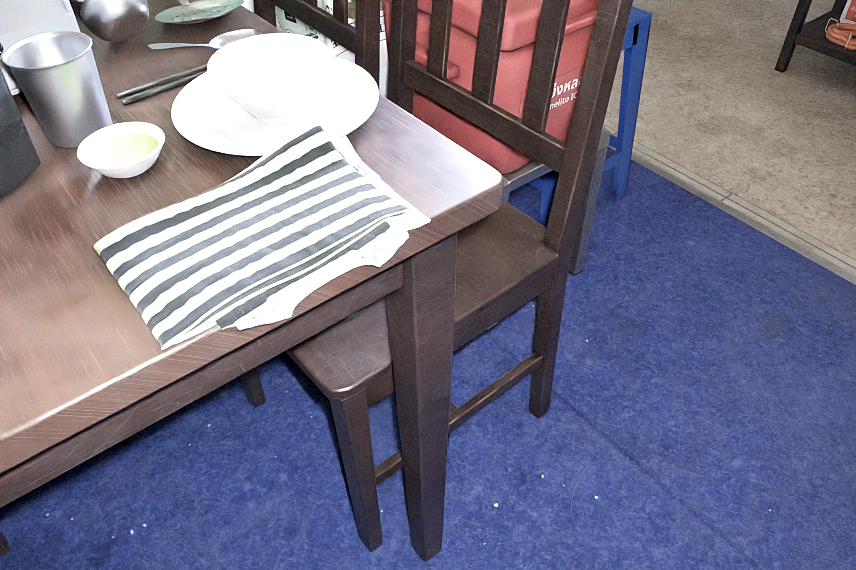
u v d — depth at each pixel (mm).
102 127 632
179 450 1249
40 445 418
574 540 1123
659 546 1114
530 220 1024
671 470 1217
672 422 1292
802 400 1327
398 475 1212
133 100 686
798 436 1267
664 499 1176
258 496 1182
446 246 636
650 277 1585
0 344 451
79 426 430
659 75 2322
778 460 1230
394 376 796
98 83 616
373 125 652
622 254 1644
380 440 1266
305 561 1098
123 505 1169
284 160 571
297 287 489
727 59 2414
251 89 584
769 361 1400
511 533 1133
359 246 508
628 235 1696
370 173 581
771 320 1484
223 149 586
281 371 1385
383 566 1092
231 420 1298
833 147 1995
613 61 804
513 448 1252
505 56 1065
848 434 1269
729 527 1137
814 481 1198
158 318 460
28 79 572
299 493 1187
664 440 1263
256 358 577
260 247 502
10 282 494
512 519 1151
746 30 2598
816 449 1246
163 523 1145
